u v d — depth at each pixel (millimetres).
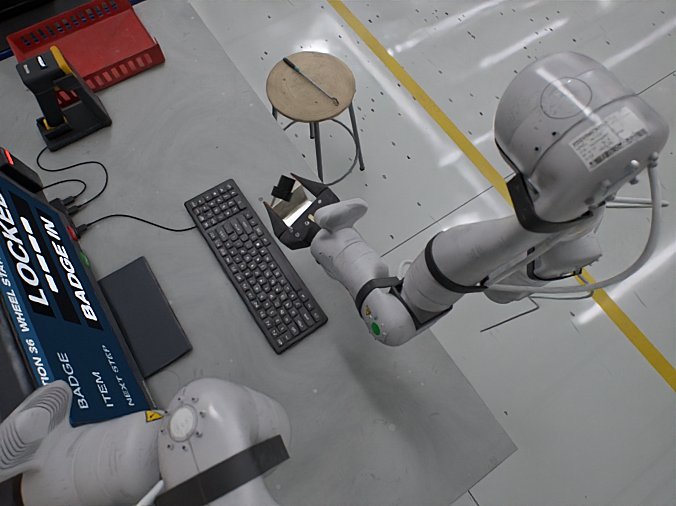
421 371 877
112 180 1018
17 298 521
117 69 1088
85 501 302
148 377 857
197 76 1140
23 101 1096
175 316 893
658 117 267
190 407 271
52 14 1210
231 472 250
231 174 1033
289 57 1506
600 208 447
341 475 803
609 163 267
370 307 529
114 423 323
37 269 612
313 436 826
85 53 1155
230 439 260
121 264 943
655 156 272
